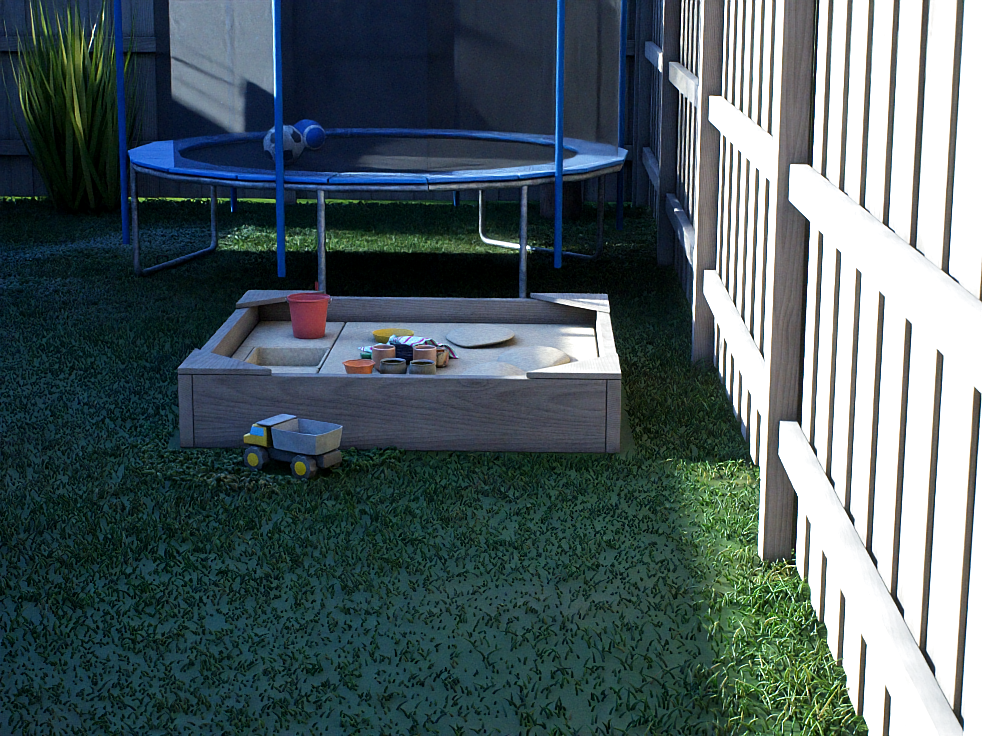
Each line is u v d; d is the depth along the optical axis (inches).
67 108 422.01
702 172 268.92
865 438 144.14
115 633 166.87
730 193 255.02
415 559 186.82
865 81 146.46
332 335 269.95
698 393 254.69
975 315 101.90
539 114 313.23
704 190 269.47
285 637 166.16
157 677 156.73
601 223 368.95
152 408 249.41
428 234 407.95
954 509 112.69
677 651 163.33
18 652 162.15
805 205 166.47
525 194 312.77
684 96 338.20
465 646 164.24
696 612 173.13
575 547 190.54
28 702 150.44
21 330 301.96
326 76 302.35
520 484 215.03
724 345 259.61
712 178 269.06
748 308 228.00
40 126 427.16
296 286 342.93
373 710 150.13
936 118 119.21
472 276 355.74
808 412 175.33
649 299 332.38
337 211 443.30
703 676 157.49
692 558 188.76
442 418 228.37
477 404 227.85
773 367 181.84
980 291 106.93
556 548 191.73
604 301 273.80
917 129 126.10
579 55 319.91
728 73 256.55
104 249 382.33
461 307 279.63
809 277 175.72
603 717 149.00
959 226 114.50
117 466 221.63
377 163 338.23
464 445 229.02
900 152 131.23
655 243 396.87
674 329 304.56
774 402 182.59
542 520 199.82
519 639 166.01
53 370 272.57
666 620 170.99
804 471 165.12
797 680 156.87
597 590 179.03
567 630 167.50
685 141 338.29
